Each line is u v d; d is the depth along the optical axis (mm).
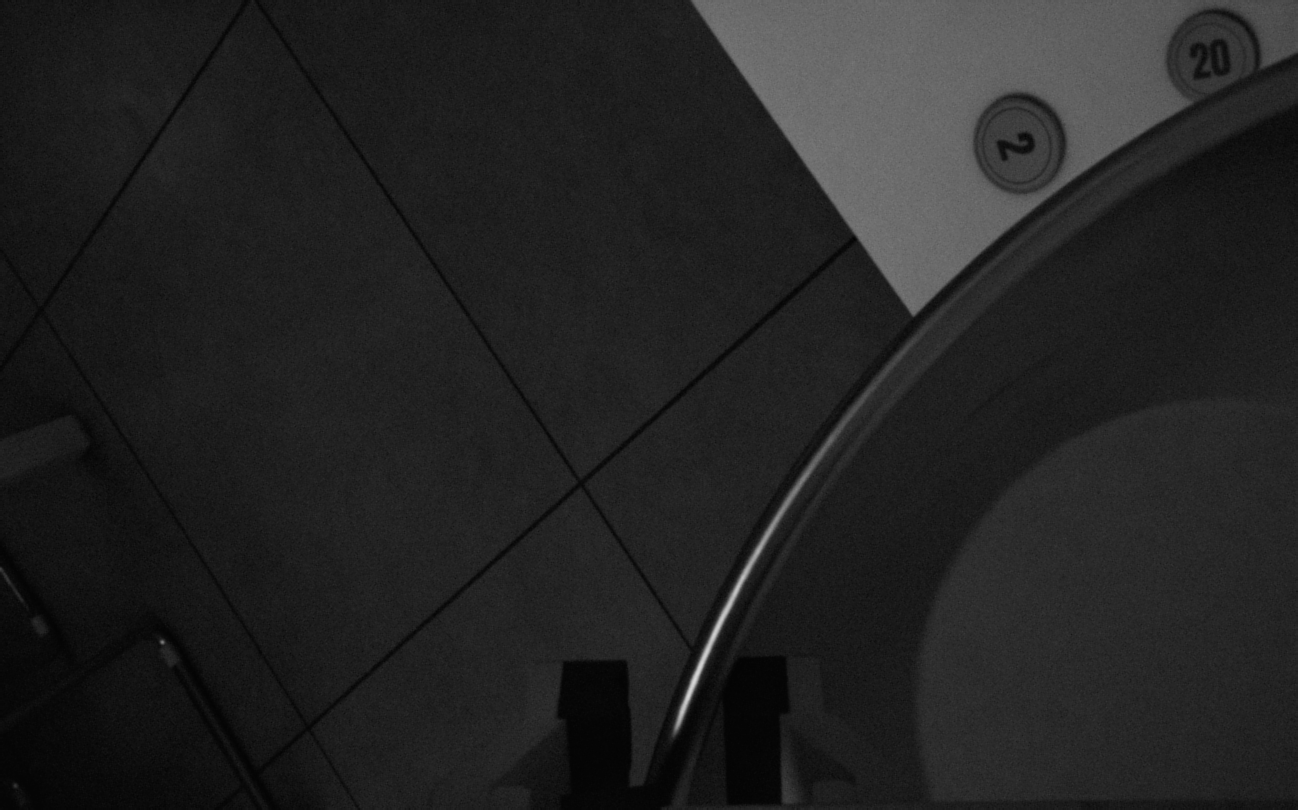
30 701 2290
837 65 551
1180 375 410
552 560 1972
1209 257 372
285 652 2296
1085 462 417
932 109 537
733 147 1680
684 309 1767
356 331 2053
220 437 2252
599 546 1924
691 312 1763
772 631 353
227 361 2202
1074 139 513
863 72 547
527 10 1779
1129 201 321
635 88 1728
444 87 1871
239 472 2249
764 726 282
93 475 2431
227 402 2225
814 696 284
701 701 273
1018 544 419
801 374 1707
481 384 1960
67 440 2388
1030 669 425
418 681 2160
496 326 1923
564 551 1957
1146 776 435
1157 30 492
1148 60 495
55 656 2566
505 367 1932
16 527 2573
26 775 2742
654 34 1697
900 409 347
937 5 527
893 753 418
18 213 2362
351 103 1956
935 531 405
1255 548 429
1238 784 440
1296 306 395
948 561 415
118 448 2382
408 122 1915
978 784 429
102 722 2584
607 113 1756
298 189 2043
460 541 2050
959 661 422
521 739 278
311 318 2092
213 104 2086
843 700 398
